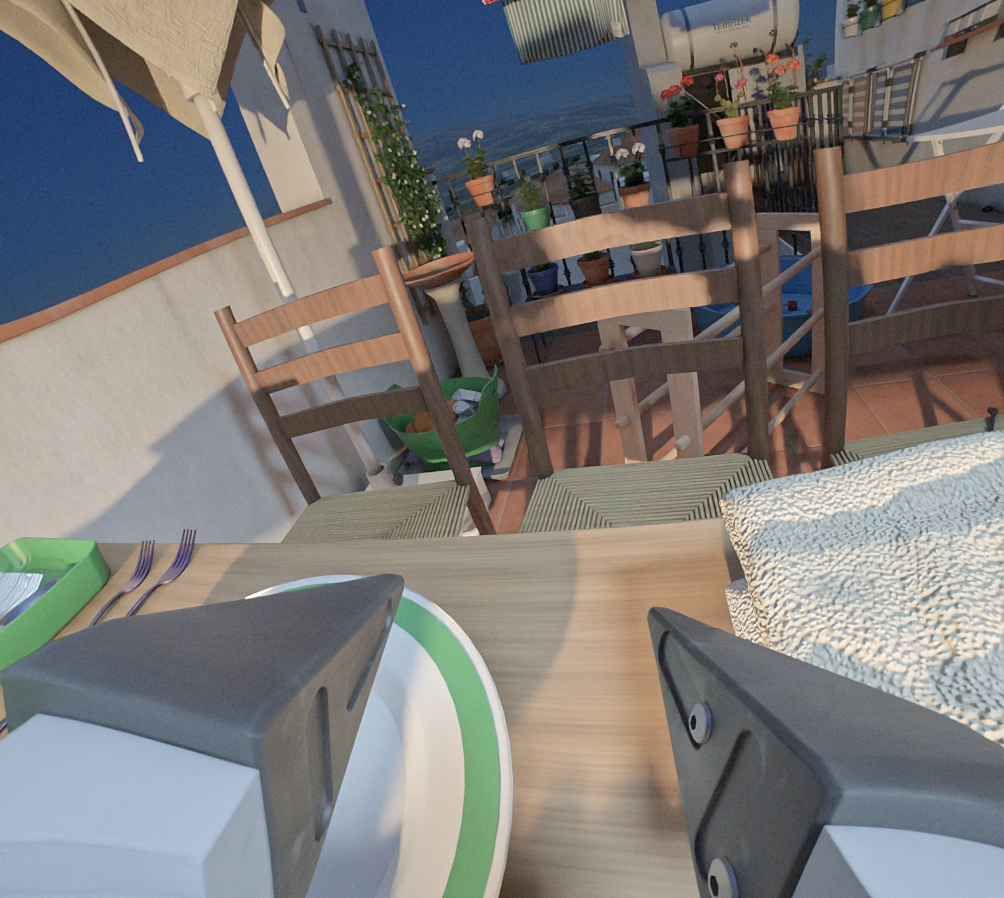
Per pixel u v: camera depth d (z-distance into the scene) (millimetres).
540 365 753
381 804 179
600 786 169
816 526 158
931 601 117
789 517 163
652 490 733
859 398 1432
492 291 694
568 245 657
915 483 153
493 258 676
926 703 101
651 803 158
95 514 788
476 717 189
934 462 156
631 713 192
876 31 3354
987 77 2471
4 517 643
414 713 204
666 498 710
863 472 164
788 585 140
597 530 292
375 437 1786
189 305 1054
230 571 360
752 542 161
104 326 839
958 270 1978
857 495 159
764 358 644
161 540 922
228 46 912
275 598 67
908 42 3030
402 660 229
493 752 174
